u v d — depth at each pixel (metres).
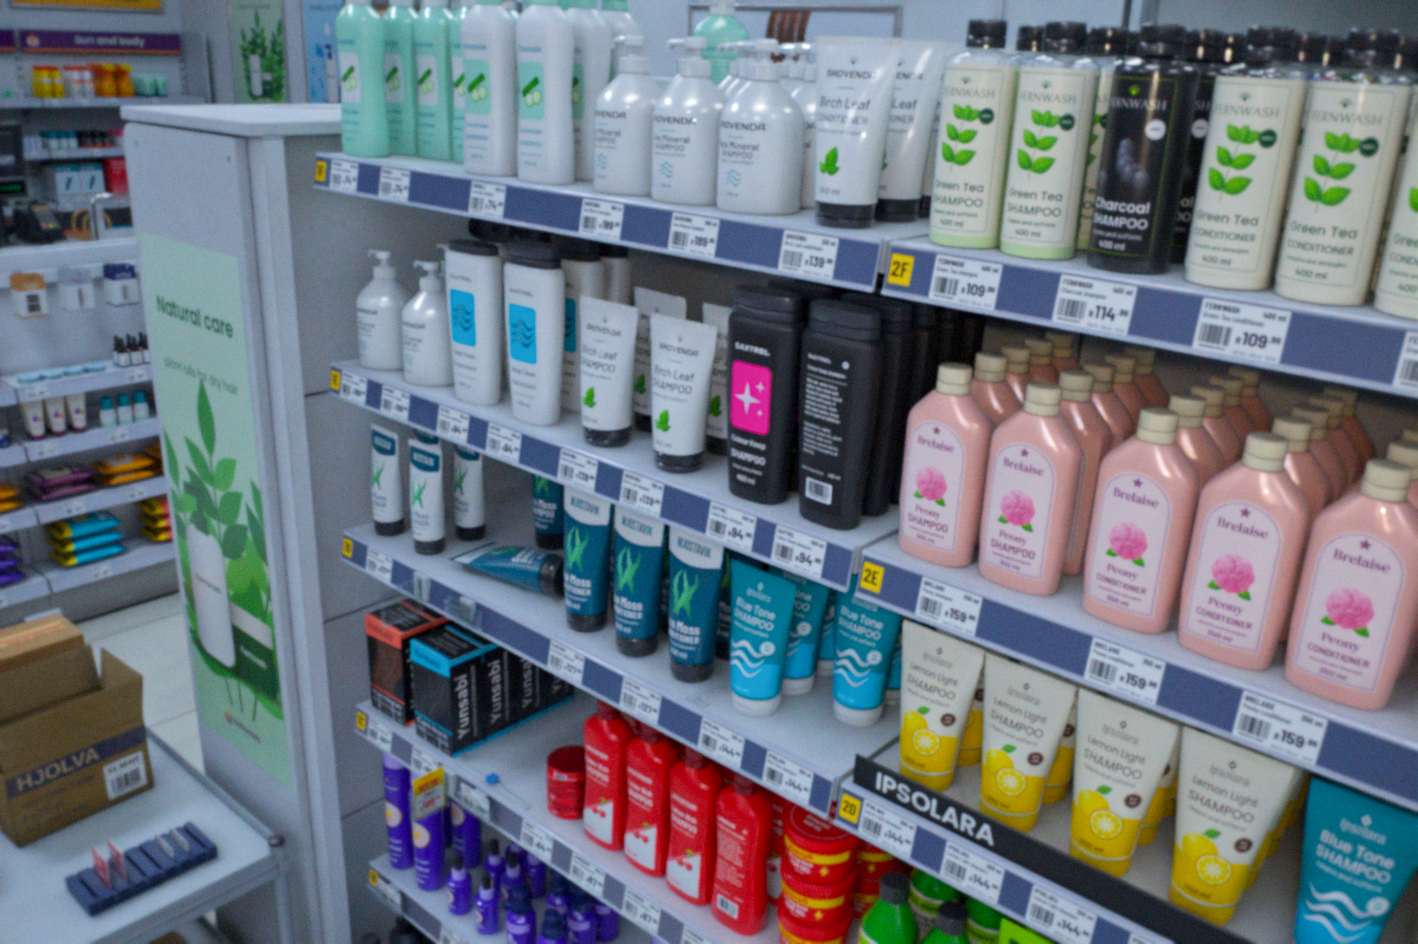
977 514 1.037
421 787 1.636
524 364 1.381
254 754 1.935
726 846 1.353
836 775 1.183
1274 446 0.846
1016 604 0.987
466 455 1.667
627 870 1.478
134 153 1.714
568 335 1.428
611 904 1.475
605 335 1.302
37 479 3.517
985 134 0.935
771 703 1.280
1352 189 0.768
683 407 1.232
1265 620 0.875
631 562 1.363
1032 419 0.966
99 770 1.920
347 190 1.492
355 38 1.456
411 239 1.789
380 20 1.464
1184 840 0.988
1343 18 6.464
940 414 1.018
